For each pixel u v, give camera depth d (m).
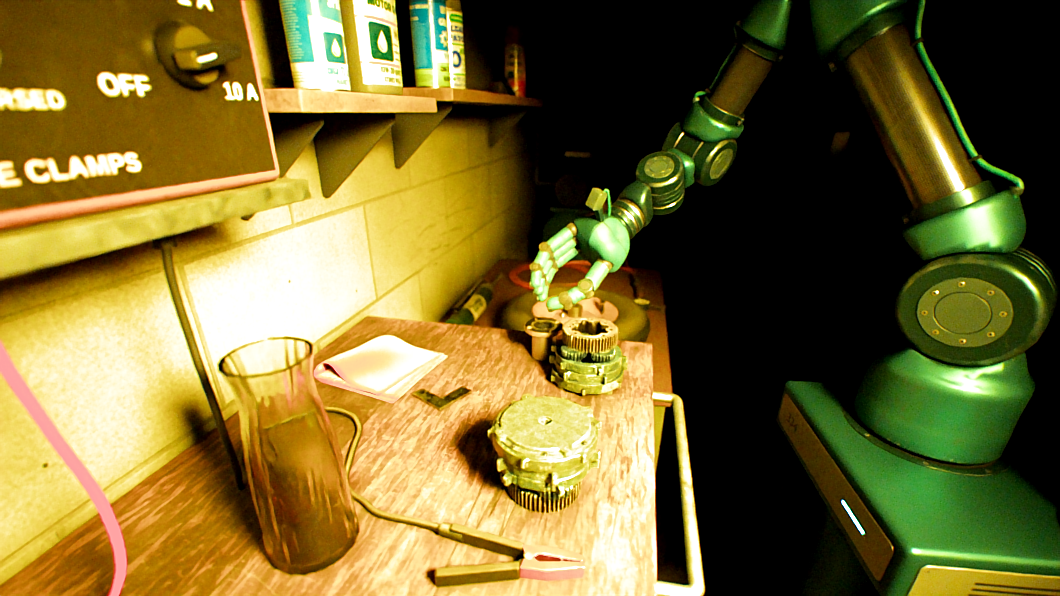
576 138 3.659
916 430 0.547
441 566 0.427
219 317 0.607
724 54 3.220
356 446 0.572
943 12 2.896
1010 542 0.447
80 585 0.406
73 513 0.461
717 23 3.171
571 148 3.488
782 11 0.575
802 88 3.206
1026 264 0.478
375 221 0.955
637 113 3.115
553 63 2.549
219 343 0.611
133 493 0.504
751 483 1.637
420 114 0.951
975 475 0.529
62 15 0.258
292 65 0.565
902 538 0.452
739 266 3.351
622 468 0.547
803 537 1.427
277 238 0.694
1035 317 0.457
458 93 0.874
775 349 2.575
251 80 0.386
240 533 0.457
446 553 0.439
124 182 0.298
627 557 0.437
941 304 0.509
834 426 0.612
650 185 0.702
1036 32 2.841
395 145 0.987
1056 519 0.473
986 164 0.491
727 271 3.241
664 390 0.999
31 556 0.430
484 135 1.557
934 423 0.533
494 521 0.475
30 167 0.251
